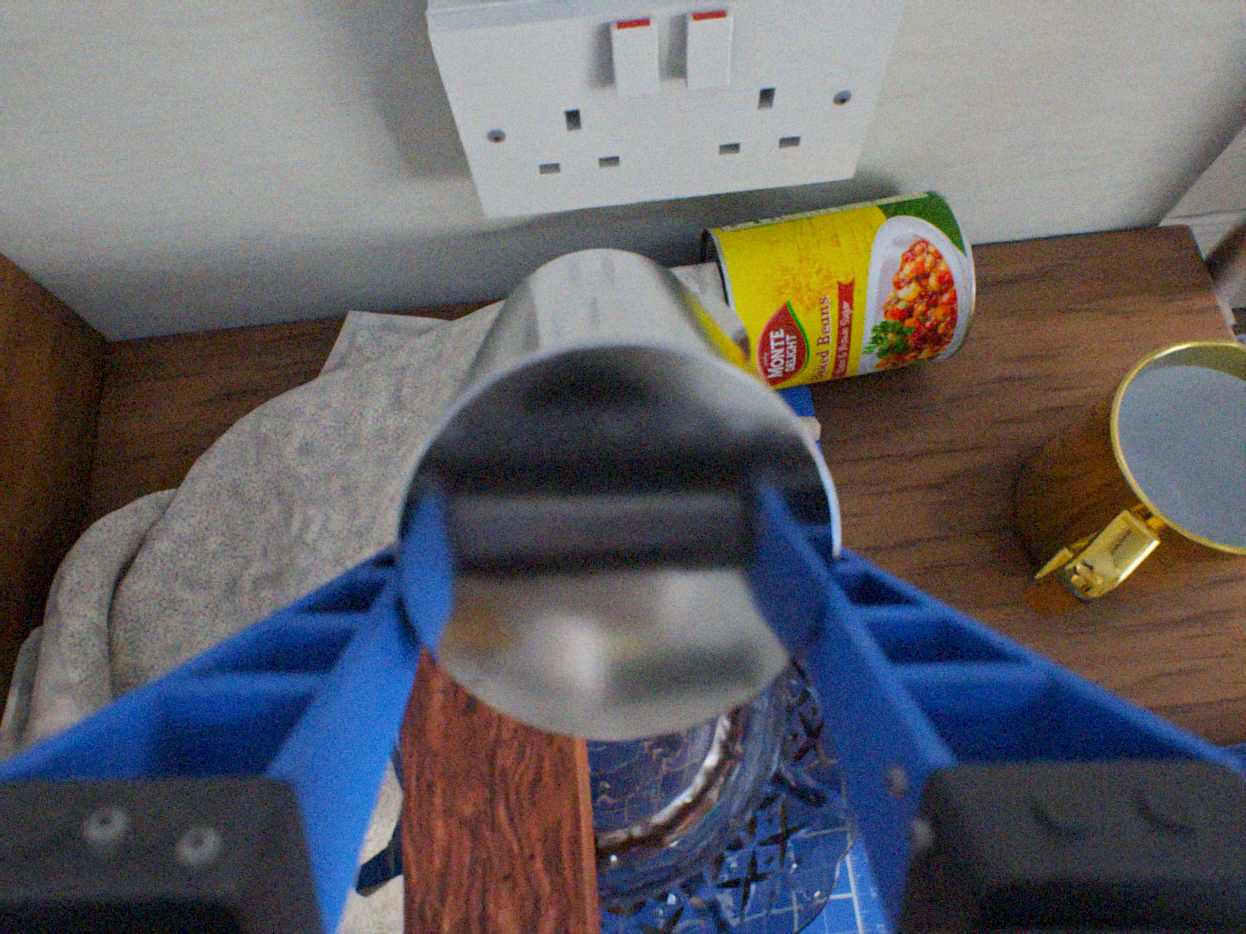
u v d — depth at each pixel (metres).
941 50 0.310
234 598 0.361
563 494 0.099
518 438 0.096
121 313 0.411
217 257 0.378
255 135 0.314
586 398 0.095
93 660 0.322
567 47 0.258
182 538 0.364
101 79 0.285
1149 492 0.372
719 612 0.106
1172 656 0.354
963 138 0.355
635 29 0.250
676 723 0.112
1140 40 0.315
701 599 0.105
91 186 0.330
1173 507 0.369
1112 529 0.293
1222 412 0.333
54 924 0.061
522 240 0.389
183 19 0.267
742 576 0.104
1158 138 0.368
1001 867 0.063
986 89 0.330
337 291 0.412
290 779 0.072
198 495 0.367
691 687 0.110
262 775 0.090
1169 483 0.372
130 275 0.384
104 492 0.399
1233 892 0.063
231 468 0.371
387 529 0.276
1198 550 0.284
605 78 0.271
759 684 0.110
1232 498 0.345
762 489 0.100
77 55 0.275
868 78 0.282
